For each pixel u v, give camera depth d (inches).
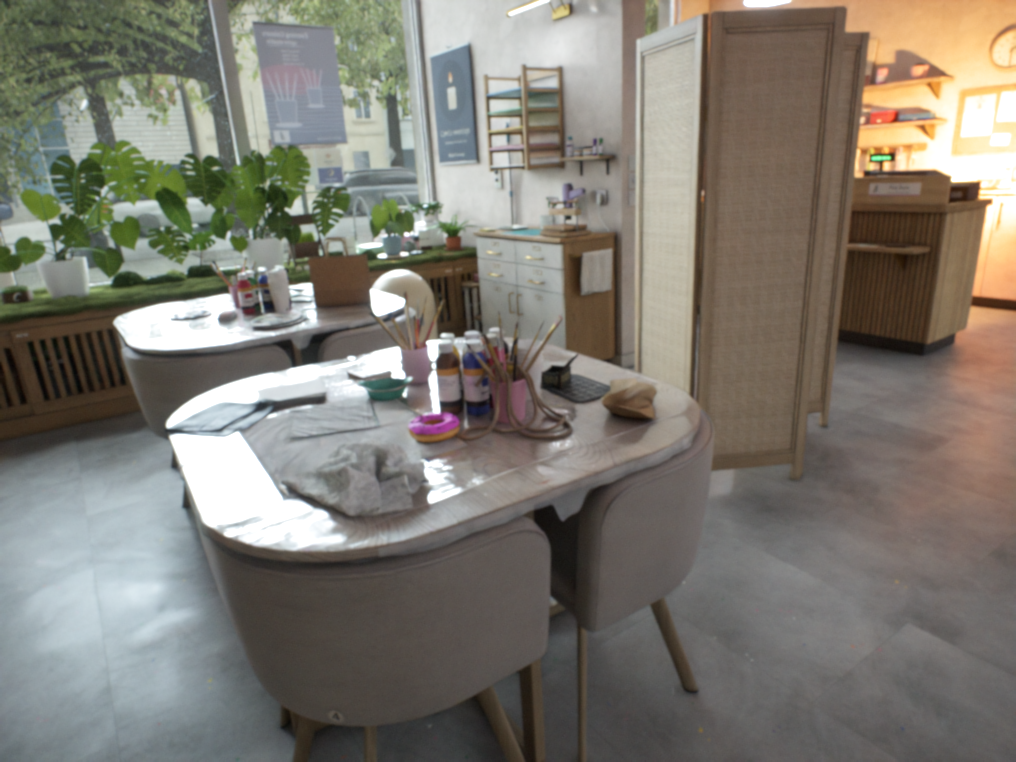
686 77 87.75
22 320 136.42
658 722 60.52
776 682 64.31
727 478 105.36
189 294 152.79
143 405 91.46
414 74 215.91
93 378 146.28
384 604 38.08
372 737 46.70
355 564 37.93
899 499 96.20
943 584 77.16
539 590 44.15
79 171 150.92
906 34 216.44
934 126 215.33
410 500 41.79
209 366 86.43
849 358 161.79
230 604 42.55
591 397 58.68
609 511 45.36
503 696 64.52
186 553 92.78
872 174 164.99
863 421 124.22
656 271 102.64
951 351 162.67
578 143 158.90
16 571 90.75
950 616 71.90
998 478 100.54
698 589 78.78
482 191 198.12
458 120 198.69
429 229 206.94
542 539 42.89
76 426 145.50
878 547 84.99
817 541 87.05
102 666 71.70
